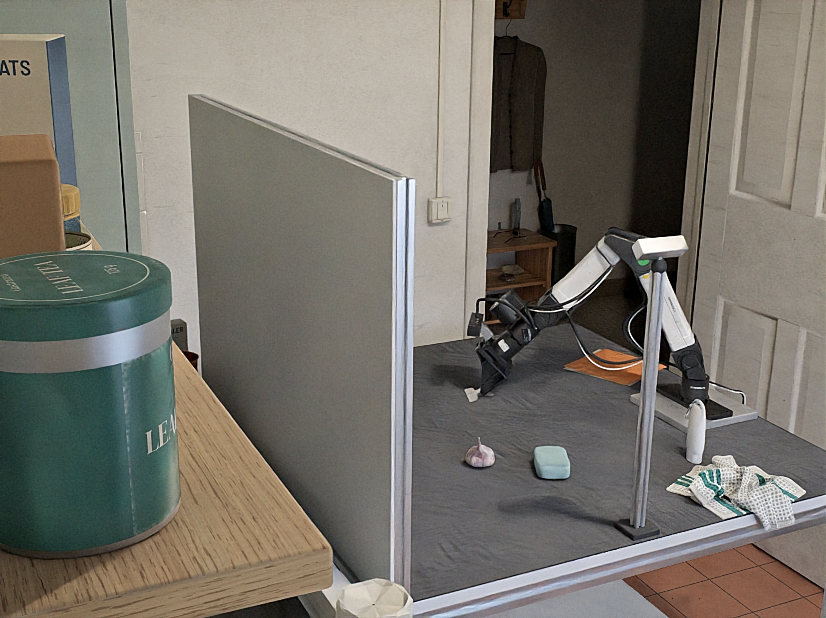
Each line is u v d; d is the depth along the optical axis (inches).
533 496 84.08
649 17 235.16
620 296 250.99
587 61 231.68
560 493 84.60
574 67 230.75
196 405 25.27
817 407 130.88
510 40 221.08
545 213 228.99
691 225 149.40
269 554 18.99
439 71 122.53
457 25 122.26
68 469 18.25
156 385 19.00
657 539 78.14
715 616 128.33
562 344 117.58
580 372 109.49
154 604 18.09
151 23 108.29
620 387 105.87
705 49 142.67
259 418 90.45
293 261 77.91
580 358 113.49
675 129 246.38
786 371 134.40
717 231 142.11
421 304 130.36
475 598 72.17
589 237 244.65
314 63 116.49
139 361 18.50
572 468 88.81
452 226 129.18
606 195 243.42
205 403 25.39
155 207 113.58
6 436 18.12
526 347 116.54
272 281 82.83
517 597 74.56
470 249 130.34
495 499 83.54
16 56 32.07
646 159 245.30
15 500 18.46
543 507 82.40
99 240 53.04
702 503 82.44
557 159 235.34
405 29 119.78
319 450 77.84
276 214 80.04
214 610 18.60
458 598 71.53
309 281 75.40
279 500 20.88
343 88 118.65
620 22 232.44
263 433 89.93
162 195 113.54
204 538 19.49
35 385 17.75
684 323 97.59
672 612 129.02
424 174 125.71
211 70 112.08
